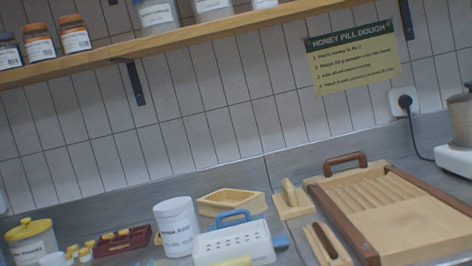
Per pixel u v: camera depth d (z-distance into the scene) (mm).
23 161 1295
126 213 1309
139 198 1305
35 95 1273
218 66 1287
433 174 1111
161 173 1319
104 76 1275
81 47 1100
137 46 1054
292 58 1293
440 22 1299
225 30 1068
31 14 1244
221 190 1269
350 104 1318
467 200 906
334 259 763
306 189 1198
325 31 1287
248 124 1312
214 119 1305
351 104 1318
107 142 1299
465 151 1023
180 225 964
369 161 1322
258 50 1285
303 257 830
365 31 1292
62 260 987
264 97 1304
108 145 1301
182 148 1312
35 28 1088
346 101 1317
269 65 1292
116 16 1255
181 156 1315
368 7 1284
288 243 870
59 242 1309
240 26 1061
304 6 1060
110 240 1129
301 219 1024
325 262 764
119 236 1129
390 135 1315
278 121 1315
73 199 1316
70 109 1282
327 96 1312
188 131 1306
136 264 923
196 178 1305
